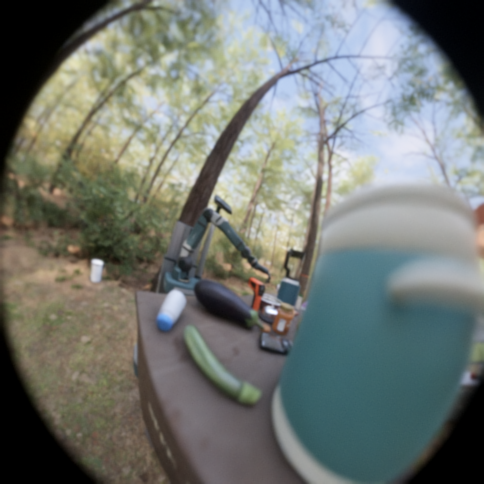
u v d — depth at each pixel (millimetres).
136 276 1838
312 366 94
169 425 60
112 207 1359
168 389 103
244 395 128
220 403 117
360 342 64
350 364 62
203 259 926
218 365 163
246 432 81
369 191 87
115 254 1774
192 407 95
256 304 566
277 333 413
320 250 176
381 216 75
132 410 246
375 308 63
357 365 57
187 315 328
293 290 907
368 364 51
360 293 79
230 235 767
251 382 175
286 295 913
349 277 94
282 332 406
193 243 714
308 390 82
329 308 107
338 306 96
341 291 99
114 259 1841
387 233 68
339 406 50
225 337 300
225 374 150
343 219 122
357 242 96
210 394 126
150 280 2037
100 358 352
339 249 121
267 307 532
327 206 6194
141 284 1742
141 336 164
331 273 121
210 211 743
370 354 53
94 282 915
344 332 80
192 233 719
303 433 56
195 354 173
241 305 403
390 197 67
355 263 92
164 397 89
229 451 53
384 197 72
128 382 378
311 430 53
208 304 386
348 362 65
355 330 72
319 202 3451
